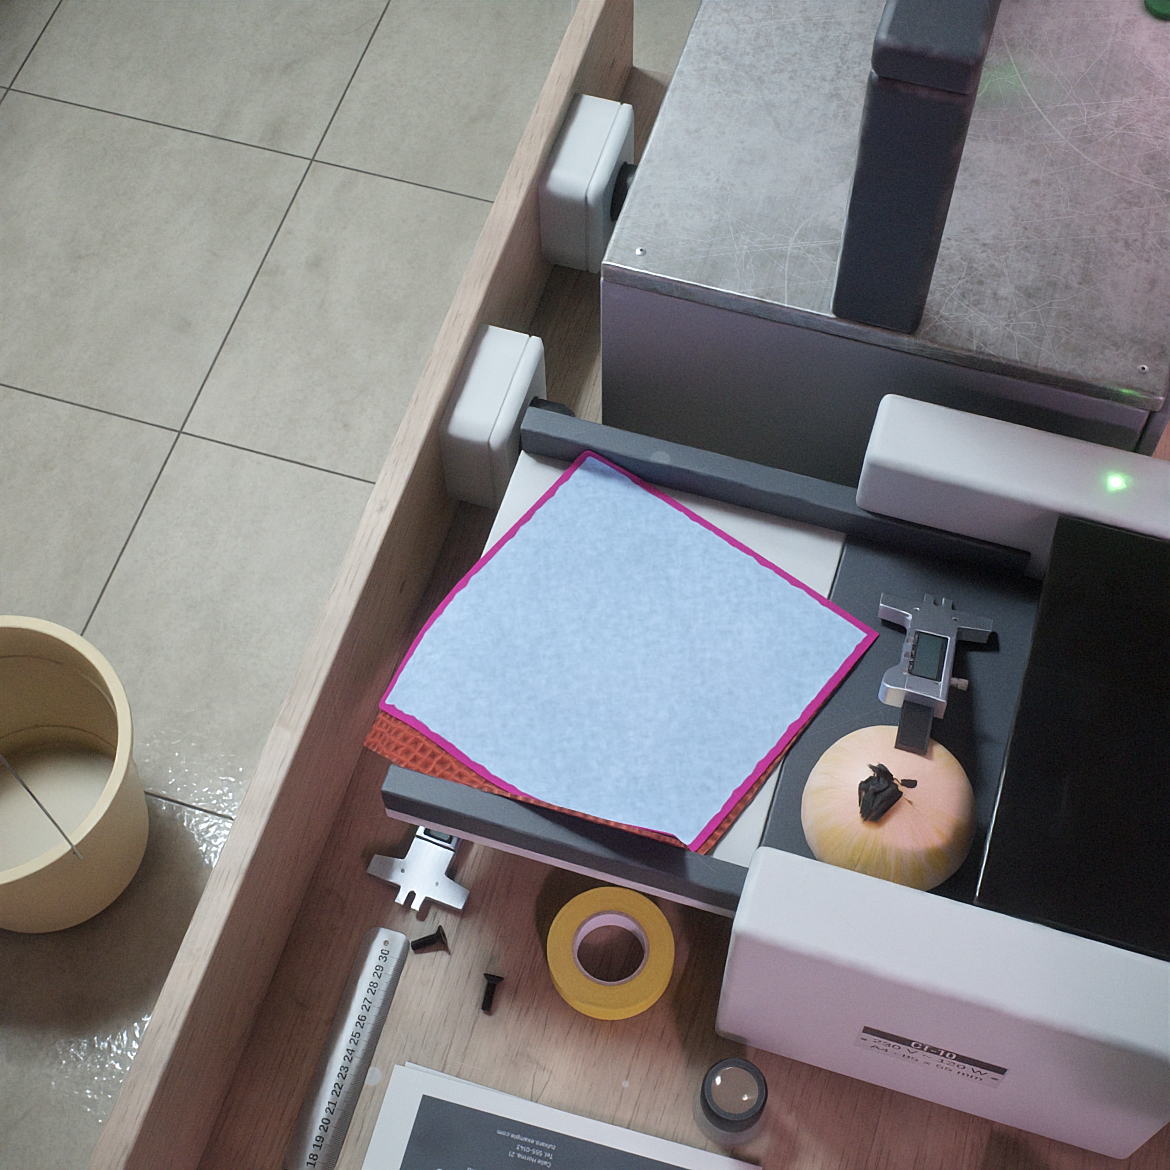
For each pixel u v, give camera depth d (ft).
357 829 3.691
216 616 7.191
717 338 3.538
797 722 3.316
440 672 3.382
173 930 6.601
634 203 3.520
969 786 3.106
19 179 8.256
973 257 3.437
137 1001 6.484
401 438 3.617
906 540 3.456
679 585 3.453
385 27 8.625
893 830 3.022
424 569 3.880
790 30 3.717
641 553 3.488
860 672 3.370
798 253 3.453
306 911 3.614
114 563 7.316
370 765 3.755
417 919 3.600
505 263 3.875
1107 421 3.385
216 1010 3.245
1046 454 3.289
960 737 3.305
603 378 3.775
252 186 8.198
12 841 6.711
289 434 7.578
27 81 8.530
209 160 8.276
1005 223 3.472
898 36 2.780
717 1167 3.352
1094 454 3.287
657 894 3.208
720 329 3.511
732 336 3.518
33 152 8.327
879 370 3.466
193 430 7.600
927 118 2.881
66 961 6.559
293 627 7.159
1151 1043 2.796
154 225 8.111
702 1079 3.440
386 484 3.568
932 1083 3.253
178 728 6.972
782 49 3.693
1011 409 3.443
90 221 8.131
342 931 3.593
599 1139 3.381
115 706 6.075
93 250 8.055
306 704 3.354
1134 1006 2.823
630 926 3.553
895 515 3.420
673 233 3.484
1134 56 3.658
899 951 2.873
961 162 3.544
